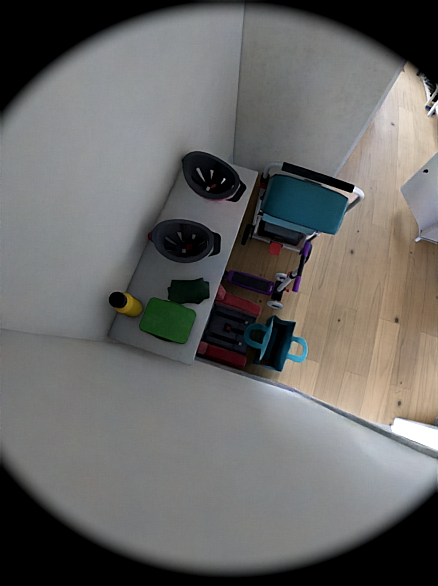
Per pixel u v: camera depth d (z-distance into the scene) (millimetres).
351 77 1189
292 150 1821
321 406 1122
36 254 459
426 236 1987
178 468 184
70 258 565
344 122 1465
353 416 886
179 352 871
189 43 712
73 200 512
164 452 204
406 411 1746
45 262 489
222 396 585
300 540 129
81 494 114
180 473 177
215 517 136
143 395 364
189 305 913
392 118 2474
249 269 1970
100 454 163
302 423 550
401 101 2569
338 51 1080
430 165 1736
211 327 1699
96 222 620
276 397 936
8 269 402
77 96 411
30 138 355
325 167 1870
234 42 1097
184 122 923
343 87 1260
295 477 233
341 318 1903
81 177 511
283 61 1231
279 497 183
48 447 144
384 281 1993
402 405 1757
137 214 821
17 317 453
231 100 1442
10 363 266
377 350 1853
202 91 974
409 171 2293
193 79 851
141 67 551
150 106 662
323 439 442
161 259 952
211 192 986
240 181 959
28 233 423
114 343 926
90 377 353
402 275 2013
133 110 596
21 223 401
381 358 1839
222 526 128
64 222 508
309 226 1099
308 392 1762
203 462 209
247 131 1783
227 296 1660
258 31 1106
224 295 1599
